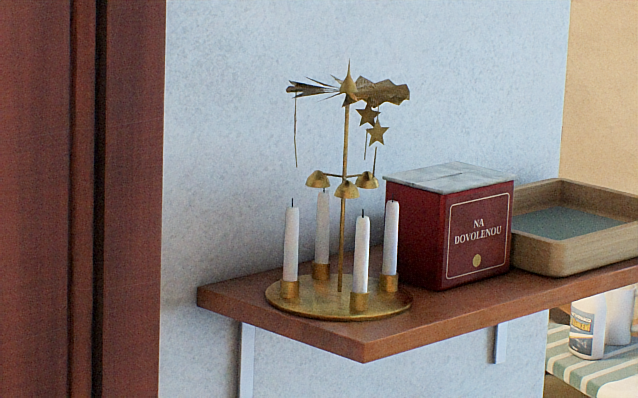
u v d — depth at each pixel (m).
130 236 1.069
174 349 1.586
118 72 1.039
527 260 1.669
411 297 1.565
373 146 1.721
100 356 1.074
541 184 1.876
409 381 1.826
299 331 1.505
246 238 1.623
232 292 1.574
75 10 1.020
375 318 1.514
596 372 3.178
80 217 1.048
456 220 1.597
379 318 1.516
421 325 1.505
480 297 1.590
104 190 1.050
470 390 1.901
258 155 1.615
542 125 1.903
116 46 1.035
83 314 1.061
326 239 1.594
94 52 1.029
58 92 1.019
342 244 1.554
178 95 1.534
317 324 1.496
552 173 1.931
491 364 1.918
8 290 1.020
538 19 1.864
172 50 1.520
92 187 1.046
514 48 1.845
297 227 1.533
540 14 1.865
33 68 1.004
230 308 1.561
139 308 1.085
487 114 1.834
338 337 1.474
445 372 1.865
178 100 1.535
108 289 1.065
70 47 1.024
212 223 1.590
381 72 1.709
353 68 1.681
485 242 1.632
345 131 1.532
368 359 1.462
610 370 3.192
